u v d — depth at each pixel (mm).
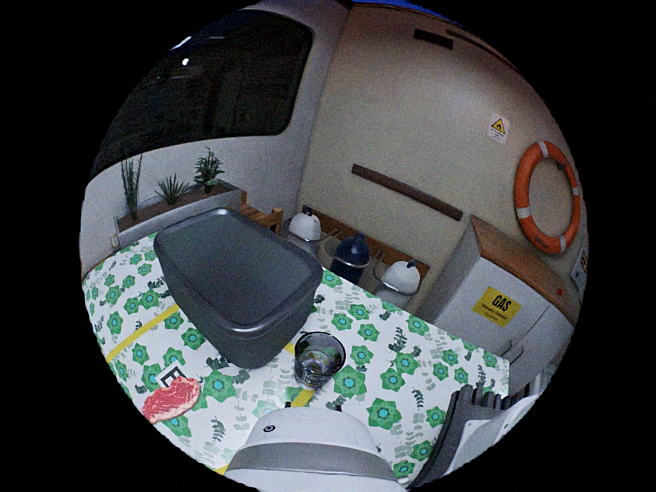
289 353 270
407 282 1091
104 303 185
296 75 998
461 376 277
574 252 646
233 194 740
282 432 76
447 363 300
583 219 499
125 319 198
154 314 237
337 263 1260
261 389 214
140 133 1509
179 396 154
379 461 51
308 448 53
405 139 1071
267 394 211
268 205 1329
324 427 83
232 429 155
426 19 571
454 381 268
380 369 278
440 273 1257
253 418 178
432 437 181
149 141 1591
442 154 1003
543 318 538
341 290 403
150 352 186
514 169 809
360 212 1382
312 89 1087
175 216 550
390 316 374
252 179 1098
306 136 1303
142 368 157
